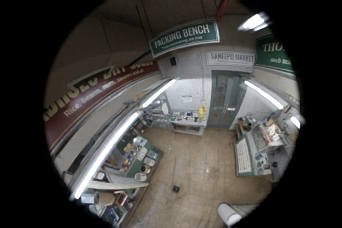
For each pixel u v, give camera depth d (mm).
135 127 2893
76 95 234
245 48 445
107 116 614
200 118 1586
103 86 506
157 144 2409
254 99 898
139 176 1125
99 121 509
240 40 405
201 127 2278
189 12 332
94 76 347
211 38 285
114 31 181
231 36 448
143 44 483
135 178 1039
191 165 1503
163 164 1716
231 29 354
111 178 549
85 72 203
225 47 656
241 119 1369
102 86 495
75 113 236
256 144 569
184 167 1508
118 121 463
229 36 468
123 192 511
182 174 1344
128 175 978
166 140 2477
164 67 1487
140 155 1464
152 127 3257
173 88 1836
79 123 269
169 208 571
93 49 134
